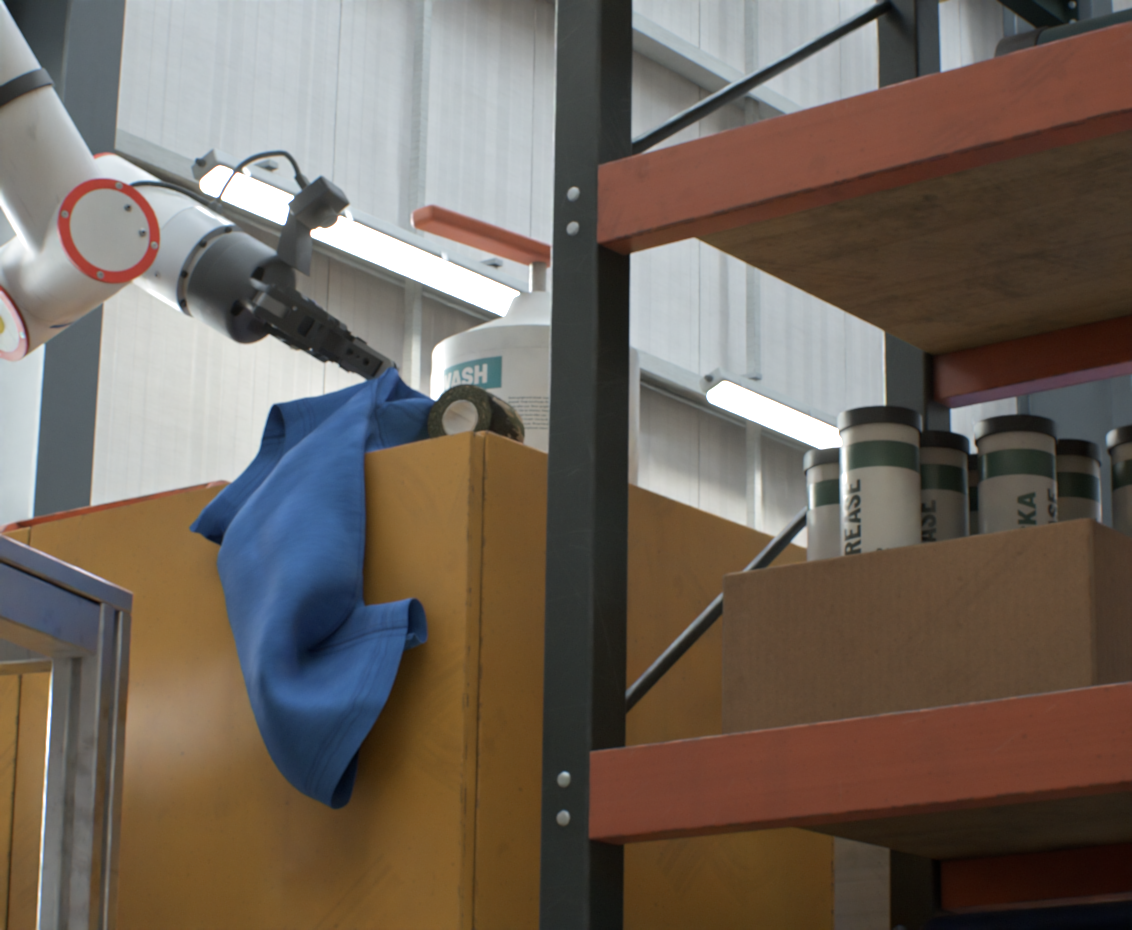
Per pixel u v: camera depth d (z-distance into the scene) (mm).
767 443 10824
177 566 2092
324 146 9066
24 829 2135
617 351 1896
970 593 1802
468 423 2053
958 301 2104
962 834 1994
